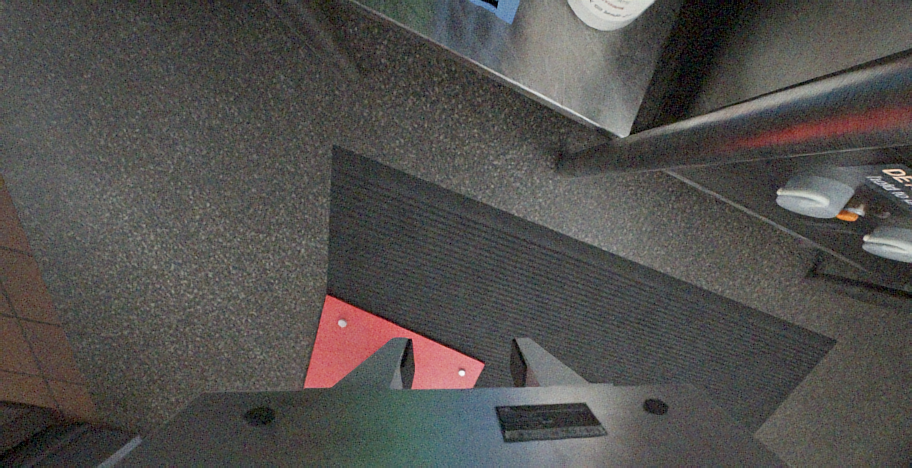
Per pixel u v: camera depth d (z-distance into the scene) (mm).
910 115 164
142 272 729
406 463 65
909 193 330
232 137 625
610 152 465
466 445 71
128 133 606
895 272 638
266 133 627
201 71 574
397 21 413
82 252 697
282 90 598
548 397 89
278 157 649
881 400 1236
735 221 817
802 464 1397
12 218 653
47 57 545
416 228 740
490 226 757
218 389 902
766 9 354
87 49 545
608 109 485
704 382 1083
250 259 740
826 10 291
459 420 78
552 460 68
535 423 78
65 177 629
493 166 698
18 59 542
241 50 566
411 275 795
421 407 82
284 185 674
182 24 542
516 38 433
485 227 755
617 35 443
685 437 77
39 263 698
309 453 66
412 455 67
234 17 545
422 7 409
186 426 71
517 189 726
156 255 715
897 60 169
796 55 311
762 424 1230
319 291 794
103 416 907
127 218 674
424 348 889
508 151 686
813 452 1361
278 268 756
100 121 593
